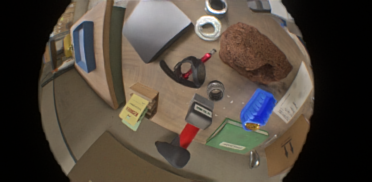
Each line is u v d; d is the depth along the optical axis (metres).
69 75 0.409
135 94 0.241
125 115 0.221
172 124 0.321
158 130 0.350
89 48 0.178
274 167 0.099
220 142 0.252
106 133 0.246
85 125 0.233
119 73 0.316
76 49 0.227
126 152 0.223
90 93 0.378
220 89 0.160
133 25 0.144
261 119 0.153
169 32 0.133
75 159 0.103
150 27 0.138
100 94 0.347
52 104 0.158
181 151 0.164
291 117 0.112
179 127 0.316
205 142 0.314
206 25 0.133
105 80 0.253
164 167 0.229
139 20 0.134
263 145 0.213
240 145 0.228
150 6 0.113
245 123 0.168
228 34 0.098
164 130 0.357
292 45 0.053
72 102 0.270
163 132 0.348
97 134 0.235
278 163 0.093
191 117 0.159
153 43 0.154
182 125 0.303
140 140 0.291
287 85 0.100
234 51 0.098
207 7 0.094
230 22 0.112
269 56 0.072
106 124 0.288
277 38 0.075
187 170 0.232
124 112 0.225
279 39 0.072
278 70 0.073
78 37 0.204
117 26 0.198
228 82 0.174
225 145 0.252
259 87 0.146
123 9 0.184
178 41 0.170
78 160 0.105
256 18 0.081
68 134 0.150
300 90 0.072
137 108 0.235
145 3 0.110
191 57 0.144
